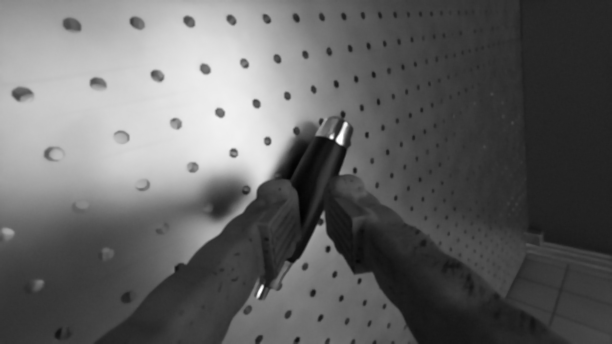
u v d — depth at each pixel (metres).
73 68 0.113
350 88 0.220
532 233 0.600
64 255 0.114
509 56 0.475
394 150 0.264
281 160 0.181
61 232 0.113
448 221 0.350
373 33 0.235
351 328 0.236
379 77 0.244
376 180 0.248
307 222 0.159
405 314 0.073
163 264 0.138
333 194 0.120
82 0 0.113
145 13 0.128
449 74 0.331
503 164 0.483
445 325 0.057
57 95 0.110
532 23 0.497
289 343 0.193
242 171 0.163
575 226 0.556
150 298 0.066
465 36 0.355
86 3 0.114
